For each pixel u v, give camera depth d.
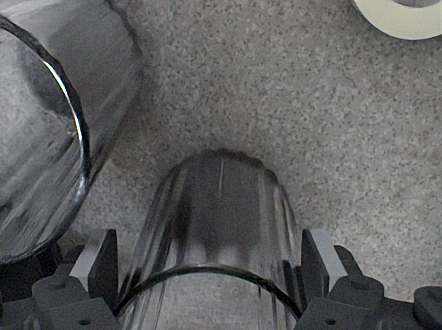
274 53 0.239
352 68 0.239
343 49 0.237
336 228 0.263
